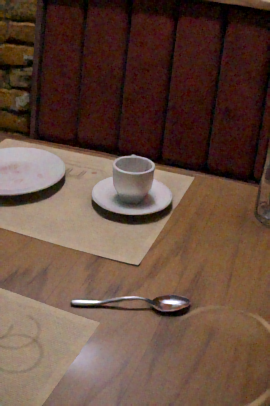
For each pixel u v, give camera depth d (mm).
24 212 734
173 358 506
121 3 1324
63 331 531
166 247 678
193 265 646
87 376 479
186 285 611
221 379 482
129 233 702
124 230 708
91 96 1453
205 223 735
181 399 459
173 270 635
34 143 947
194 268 641
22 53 1663
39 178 809
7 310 552
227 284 615
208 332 541
